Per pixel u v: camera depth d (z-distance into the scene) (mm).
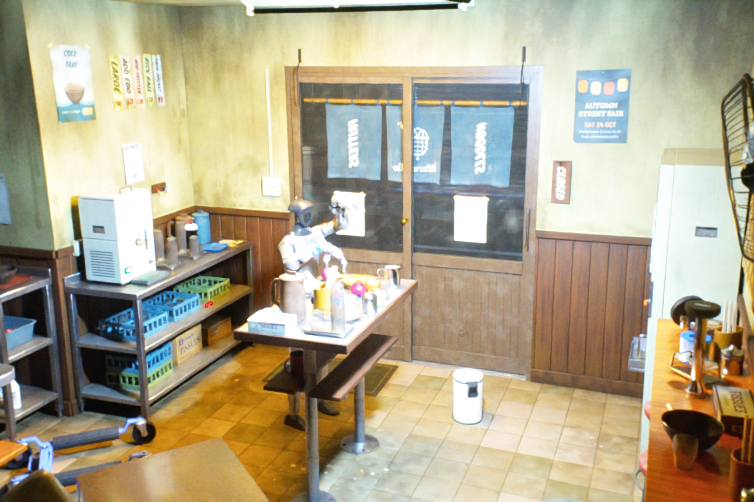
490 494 3866
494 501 3809
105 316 4943
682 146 4497
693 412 2543
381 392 4983
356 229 5375
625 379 4914
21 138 4404
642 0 4404
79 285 4593
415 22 4870
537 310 5010
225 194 5638
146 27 5123
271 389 3617
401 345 5444
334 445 4336
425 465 4125
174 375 4943
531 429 4501
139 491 3131
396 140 5273
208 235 5533
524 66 4701
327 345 3341
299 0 4135
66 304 4623
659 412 2701
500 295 5154
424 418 4638
